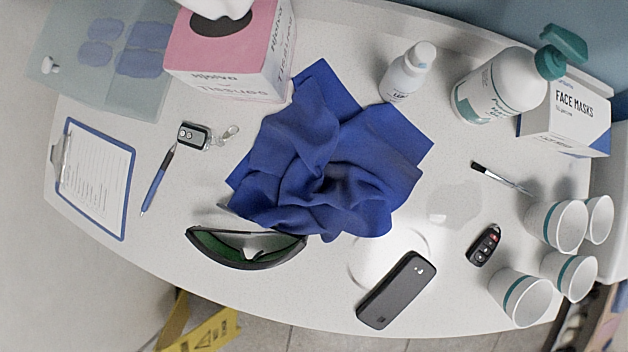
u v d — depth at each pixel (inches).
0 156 8.38
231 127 12.85
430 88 13.57
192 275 11.54
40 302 9.56
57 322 10.79
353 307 11.52
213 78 9.34
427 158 12.94
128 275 26.03
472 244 12.17
